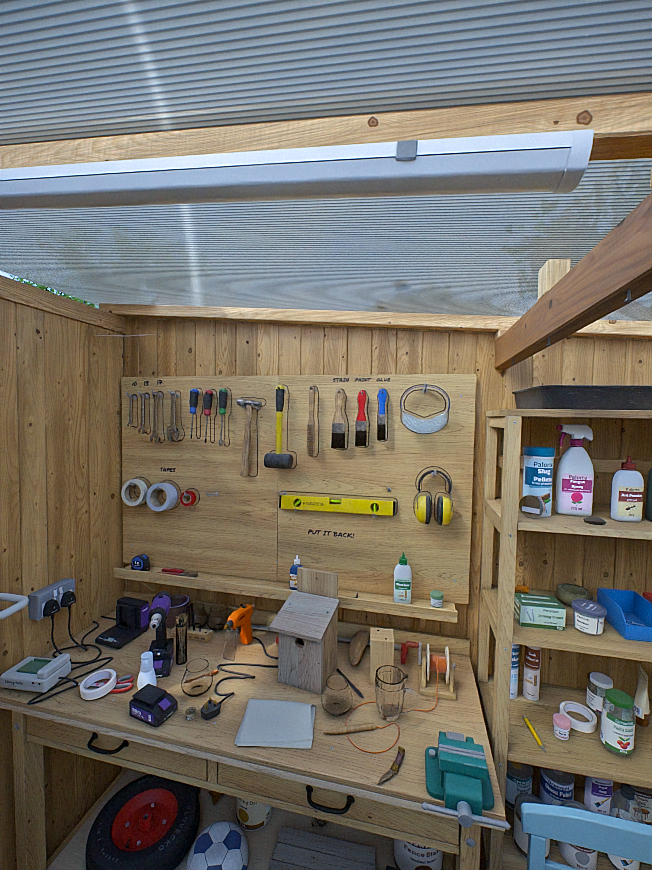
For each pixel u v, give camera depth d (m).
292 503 1.546
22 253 1.157
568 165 0.439
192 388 1.658
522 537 1.413
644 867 1.145
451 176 0.474
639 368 1.305
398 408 1.461
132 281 1.347
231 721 1.123
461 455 1.416
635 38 0.369
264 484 1.600
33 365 1.353
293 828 1.503
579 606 1.133
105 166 0.572
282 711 1.155
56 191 0.605
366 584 1.518
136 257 1.103
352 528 1.522
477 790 0.843
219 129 0.538
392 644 1.272
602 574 1.357
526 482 1.174
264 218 0.802
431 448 1.439
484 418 1.426
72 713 1.140
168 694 1.166
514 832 1.207
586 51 0.386
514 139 0.445
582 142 0.429
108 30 0.412
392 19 0.373
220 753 1.027
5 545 1.276
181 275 1.230
